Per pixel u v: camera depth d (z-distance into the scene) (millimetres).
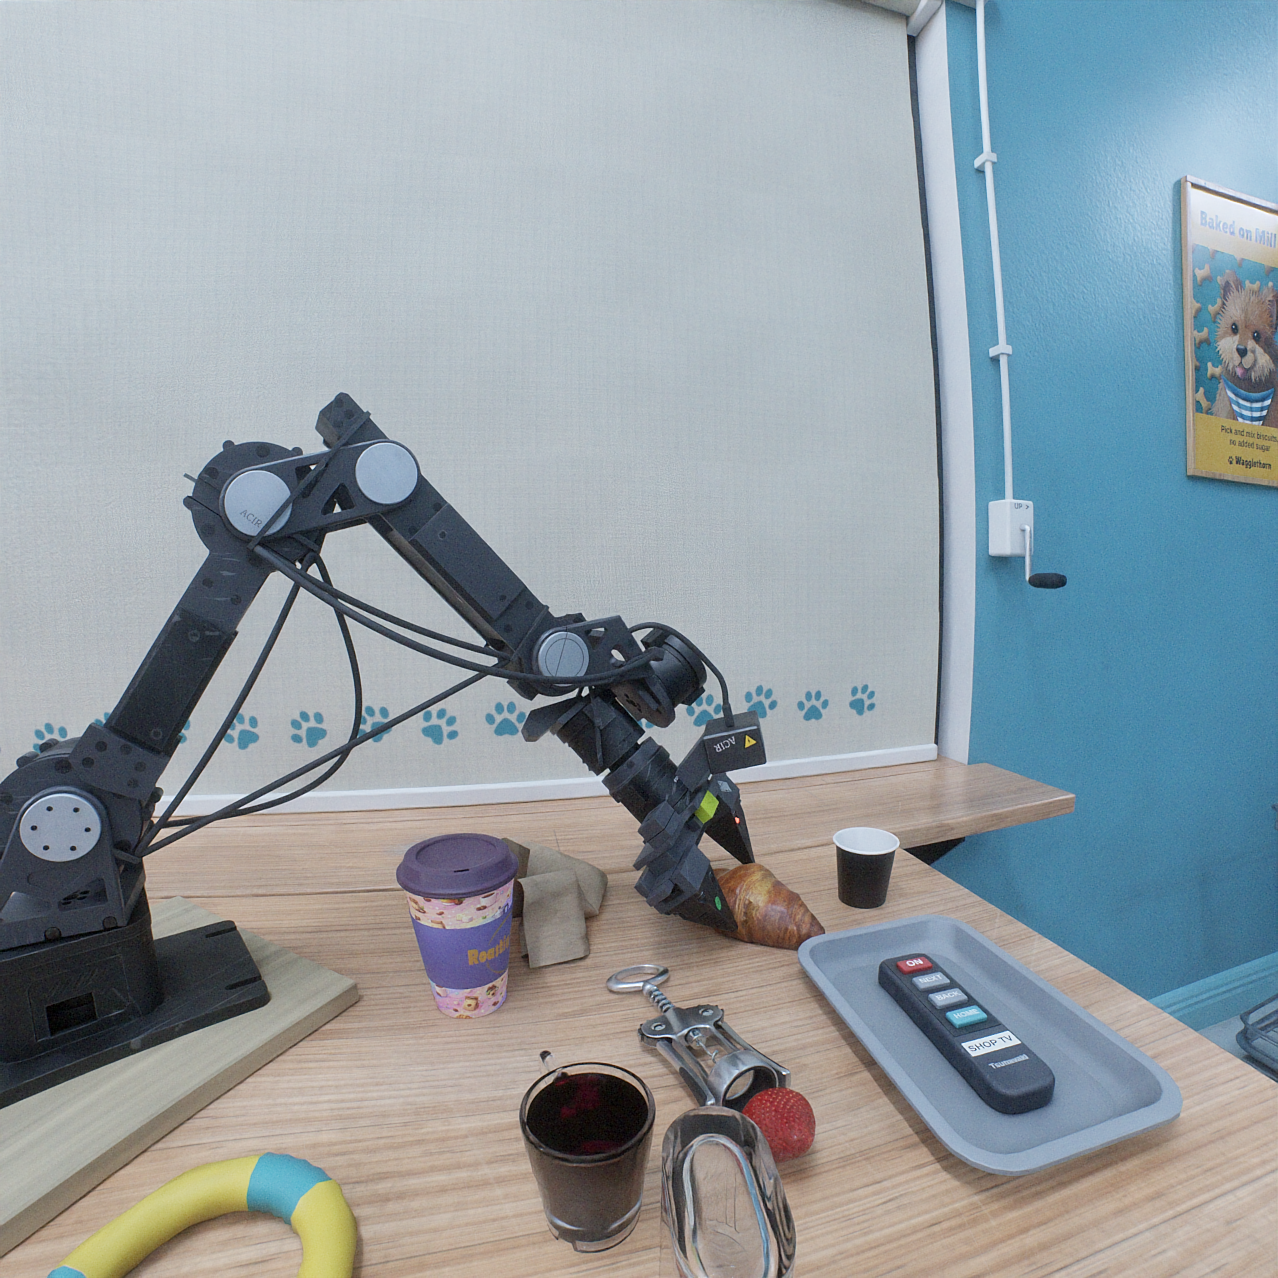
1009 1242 232
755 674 955
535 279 834
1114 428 1044
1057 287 989
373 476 395
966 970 435
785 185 912
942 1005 370
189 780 346
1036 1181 258
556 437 860
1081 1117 288
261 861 647
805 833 751
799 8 894
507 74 795
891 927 474
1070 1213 242
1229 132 1076
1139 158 1021
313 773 813
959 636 1026
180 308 720
